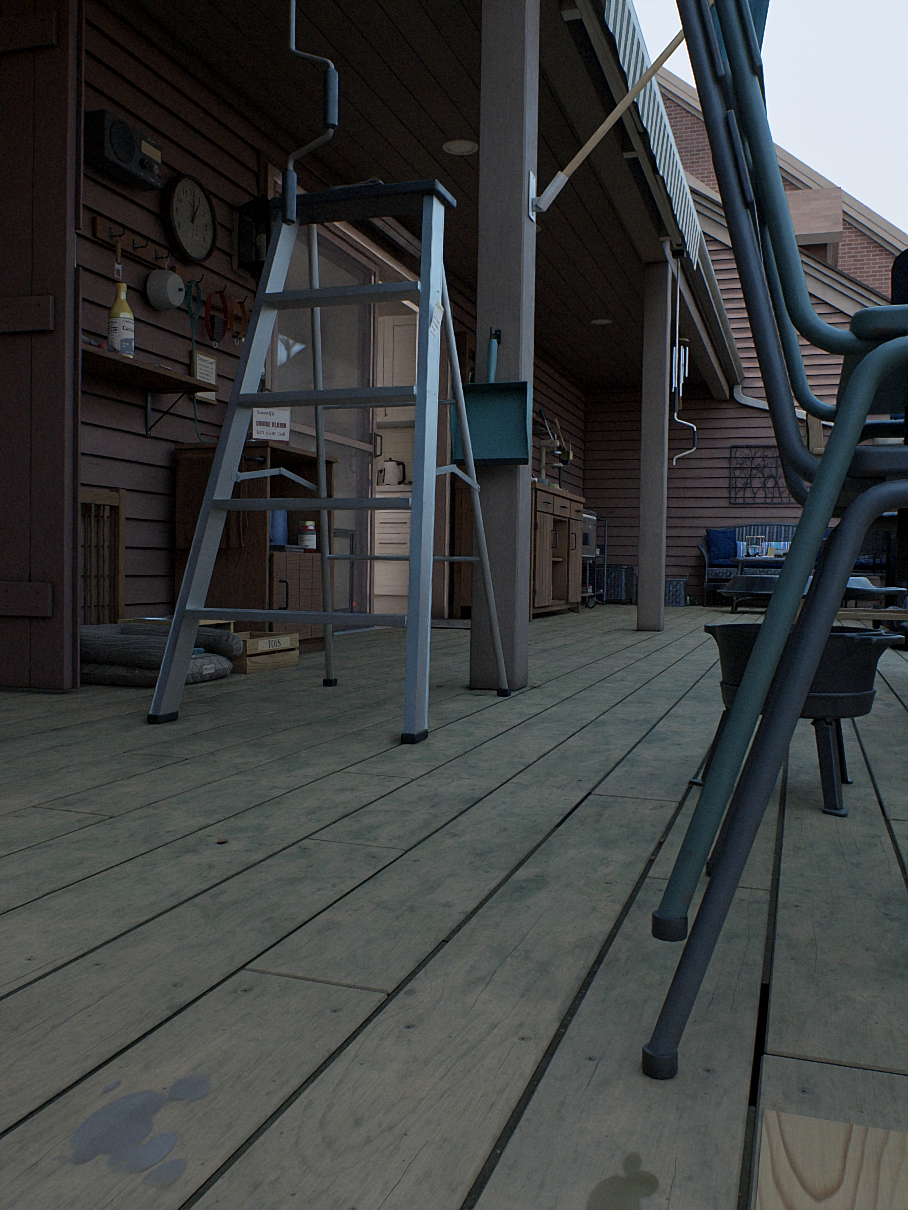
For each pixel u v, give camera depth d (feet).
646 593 19.445
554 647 15.111
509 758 6.265
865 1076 2.353
